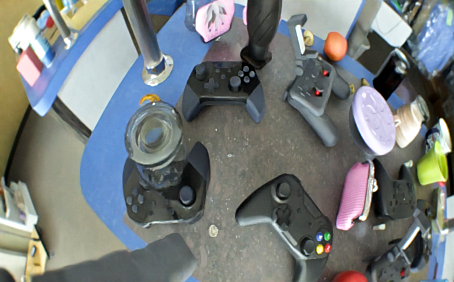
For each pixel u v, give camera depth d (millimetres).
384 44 2034
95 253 944
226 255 227
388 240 223
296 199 220
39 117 1357
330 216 246
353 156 283
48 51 350
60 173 1132
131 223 234
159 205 215
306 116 279
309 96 269
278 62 353
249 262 224
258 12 248
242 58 348
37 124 1318
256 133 293
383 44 2026
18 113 1132
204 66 284
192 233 236
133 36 1752
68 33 383
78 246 935
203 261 223
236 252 229
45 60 352
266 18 250
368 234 231
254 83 287
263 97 283
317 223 208
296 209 215
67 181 1115
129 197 214
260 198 224
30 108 1381
